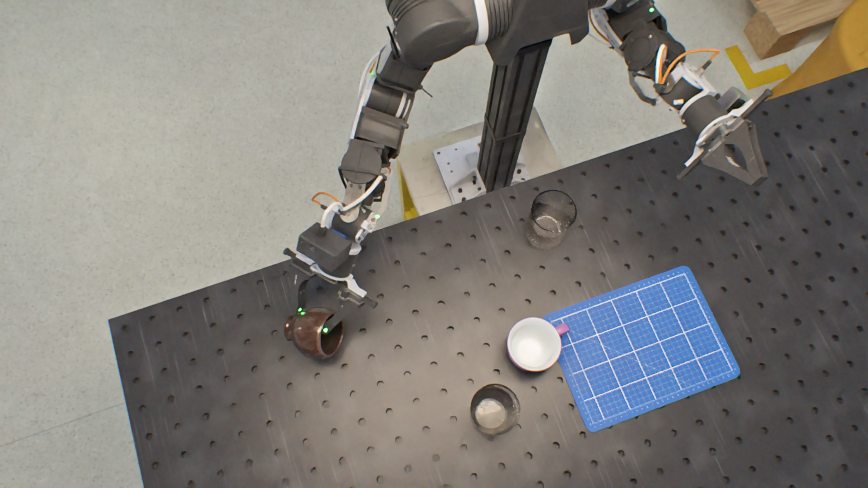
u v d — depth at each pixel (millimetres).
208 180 2105
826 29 2305
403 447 1157
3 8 2295
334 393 1185
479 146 1458
